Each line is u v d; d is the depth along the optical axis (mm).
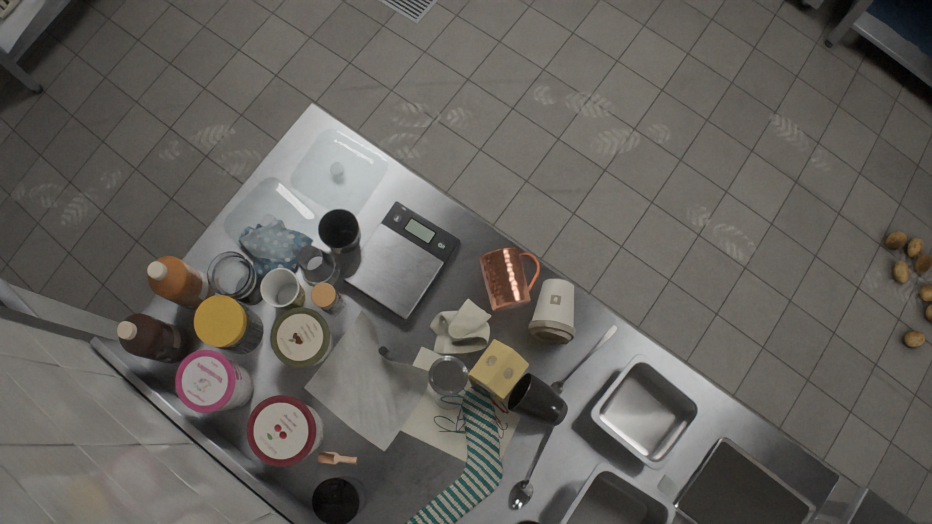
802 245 2360
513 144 2456
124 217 2407
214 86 2526
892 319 2291
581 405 1359
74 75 2553
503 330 1396
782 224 2379
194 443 1257
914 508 2129
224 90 2522
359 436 1349
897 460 2172
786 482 1315
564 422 1352
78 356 1189
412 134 2469
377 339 1374
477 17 2582
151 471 960
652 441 1340
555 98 2498
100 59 2568
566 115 2481
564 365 1379
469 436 1342
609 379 1371
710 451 1334
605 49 2546
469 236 1443
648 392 1363
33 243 2388
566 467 1331
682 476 1323
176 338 1328
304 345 1307
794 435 2203
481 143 2458
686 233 2373
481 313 1367
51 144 2483
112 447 929
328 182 1475
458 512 1308
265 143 2467
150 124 2494
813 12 2591
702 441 1339
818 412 2219
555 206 2400
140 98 2521
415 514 1309
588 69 2526
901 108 2490
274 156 1490
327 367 1380
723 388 2245
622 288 2330
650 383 1366
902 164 2433
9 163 2468
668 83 2511
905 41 2341
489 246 1438
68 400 958
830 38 2501
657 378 1339
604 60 2535
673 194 2408
